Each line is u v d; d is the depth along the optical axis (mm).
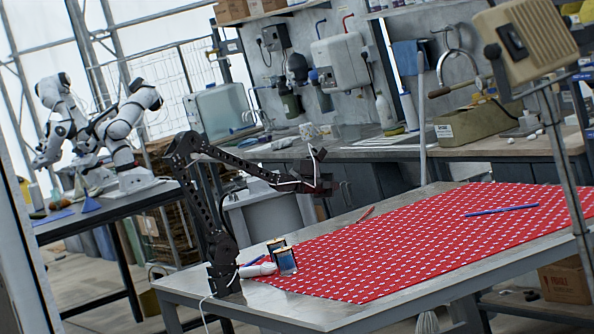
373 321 4845
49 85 9383
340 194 8343
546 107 3461
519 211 5653
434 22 8155
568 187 3481
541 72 3415
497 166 6781
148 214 11197
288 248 5704
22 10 16944
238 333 9081
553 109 3465
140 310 10237
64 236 8361
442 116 7235
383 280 5159
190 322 8621
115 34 14173
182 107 13258
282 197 7856
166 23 12987
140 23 13214
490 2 3421
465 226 5667
